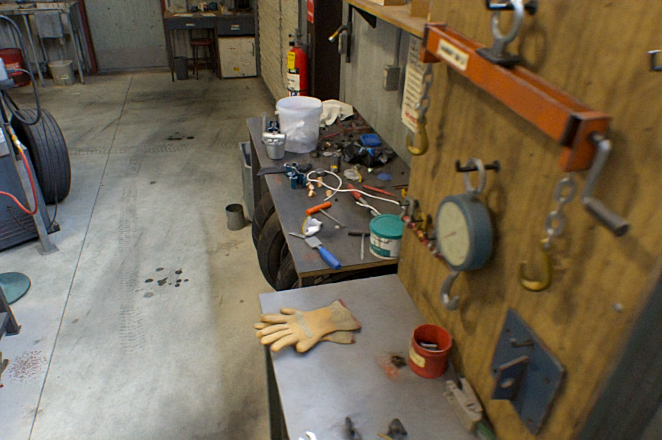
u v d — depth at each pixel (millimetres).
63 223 3093
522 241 782
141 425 1869
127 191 3478
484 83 732
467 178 850
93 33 5979
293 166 1813
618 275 597
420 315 1216
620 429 1096
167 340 2257
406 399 998
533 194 741
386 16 1495
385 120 2241
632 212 566
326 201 1701
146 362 2140
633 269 574
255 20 5703
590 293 648
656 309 596
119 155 4003
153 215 3205
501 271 851
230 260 2804
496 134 817
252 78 6059
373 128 2460
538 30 685
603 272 621
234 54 5839
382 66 2272
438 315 1122
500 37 703
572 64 631
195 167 3842
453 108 947
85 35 5859
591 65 600
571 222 668
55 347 2196
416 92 1874
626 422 1077
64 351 2178
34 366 2098
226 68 5902
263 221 2297
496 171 827
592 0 585
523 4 683
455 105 938
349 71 2741
